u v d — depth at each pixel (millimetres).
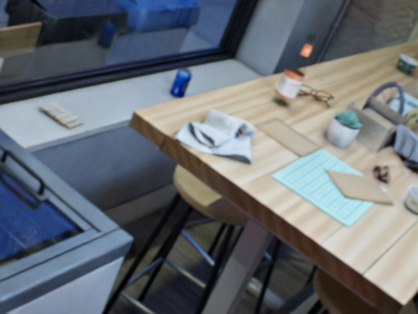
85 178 2700
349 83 2554
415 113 2368
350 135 1987
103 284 1658
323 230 1583
